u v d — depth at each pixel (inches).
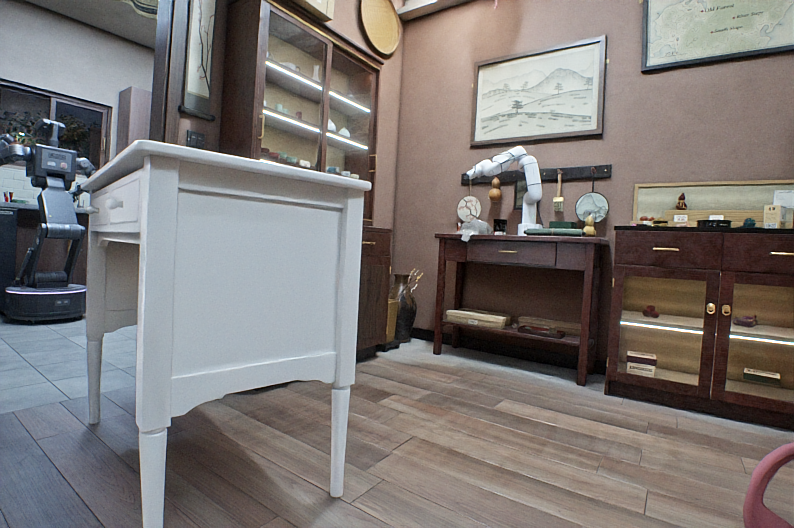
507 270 107.38
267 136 87.49
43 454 46.24
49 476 42.09
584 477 48.87
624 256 77.40
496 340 108.85
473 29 113.70
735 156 79.64
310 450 52.56
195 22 73.07
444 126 118.79
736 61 79.39
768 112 76.45
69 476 42.49
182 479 44.00
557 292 99.94
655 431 62.88
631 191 90.76
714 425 65.67
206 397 32.88
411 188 125.16
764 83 76.76
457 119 116.37
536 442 57.98
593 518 40.89
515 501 43.57
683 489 46.47
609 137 93.46
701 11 82.49
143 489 29.92
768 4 75.82
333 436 42.53
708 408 70.92
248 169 33.53
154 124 71.47
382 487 45.16
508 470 50.03
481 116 111.71
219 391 33.61
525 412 69.14
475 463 51.46
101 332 55.09
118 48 159.50
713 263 69.15
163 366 30.03
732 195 79.67
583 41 95.87
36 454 46.07
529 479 48.11
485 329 97.27
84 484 41.38
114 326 56.61
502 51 108.72
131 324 58.12
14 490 39.03
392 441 56.40
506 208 107.75
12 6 130.76
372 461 50.75
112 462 46.09
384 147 122.96
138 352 29.97
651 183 87.97
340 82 104.81
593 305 93.05
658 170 87.68
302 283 39.06
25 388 65.29
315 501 41.90
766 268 64.82
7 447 46.85
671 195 85.94
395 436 57.98
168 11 69.69
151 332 29.36
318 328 40.58
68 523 35.33
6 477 40.99
